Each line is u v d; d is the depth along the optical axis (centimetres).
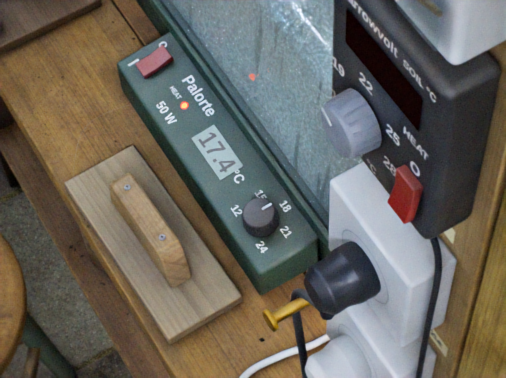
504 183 60.5
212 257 109.1
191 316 106.2
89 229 112.5
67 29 124.8
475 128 56.4
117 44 123.5
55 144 117.5
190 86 113.9
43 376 198.1
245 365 104.9
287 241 105.2
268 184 108.0
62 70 122.1
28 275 207.9
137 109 117.6
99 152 116.8
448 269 69.7
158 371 179.3
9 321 141.3
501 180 60.0
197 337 106.5
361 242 72.5
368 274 72.3
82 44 123.7
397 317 73.2
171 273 106.4
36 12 124.6
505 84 54.5
